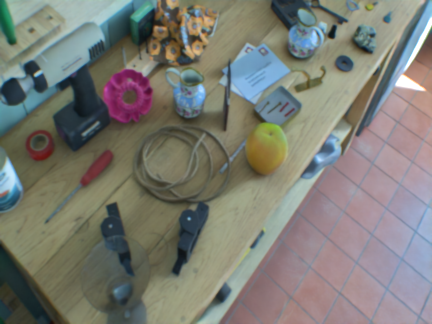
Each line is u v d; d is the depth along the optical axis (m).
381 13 1.351
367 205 2.071
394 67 1.903
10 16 0.823
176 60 1.165
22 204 0.938
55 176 0.978
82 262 0.885
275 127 0.976
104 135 1.043
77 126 0.977
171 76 1.153
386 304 1.838
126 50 1.187
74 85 0.921
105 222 0.865
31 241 0.898
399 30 1.318
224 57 1.203
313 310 1.801
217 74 1.170
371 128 2.307
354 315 1.804
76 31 0.875
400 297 1.858
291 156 1.056
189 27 1.161
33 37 0.880
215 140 1.062
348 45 1.267
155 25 1.176
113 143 1.034
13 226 0.912
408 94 2.450
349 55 1.247
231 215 0.964
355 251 1.947
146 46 1.131
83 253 0.895
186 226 0.875
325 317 1.793
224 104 1.078
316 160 1.871
